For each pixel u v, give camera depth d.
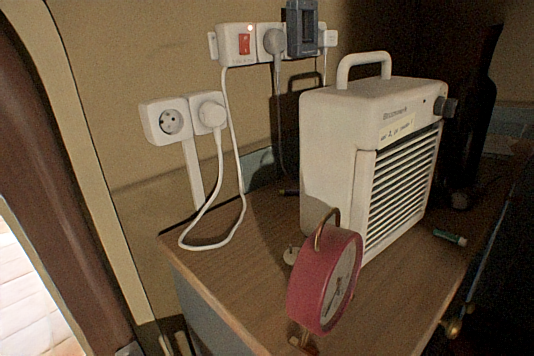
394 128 0.316
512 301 1.011
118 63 0.389
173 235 0.490
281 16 0.555
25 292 1.507
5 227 2.098
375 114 0.288
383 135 0.306
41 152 0.340
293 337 0.306
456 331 0.385
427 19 0.914
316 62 0.663
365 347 0.295
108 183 0.429
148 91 0.429
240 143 0.580
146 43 0.406
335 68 0.718
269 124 0.619
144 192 0.472
